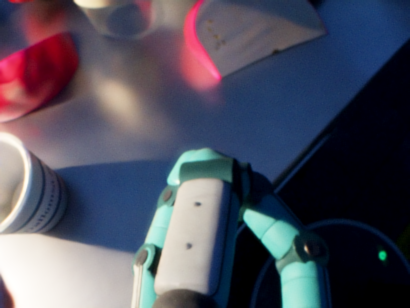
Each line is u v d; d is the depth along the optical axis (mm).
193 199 113
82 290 299
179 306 95
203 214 109
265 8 217
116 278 293
